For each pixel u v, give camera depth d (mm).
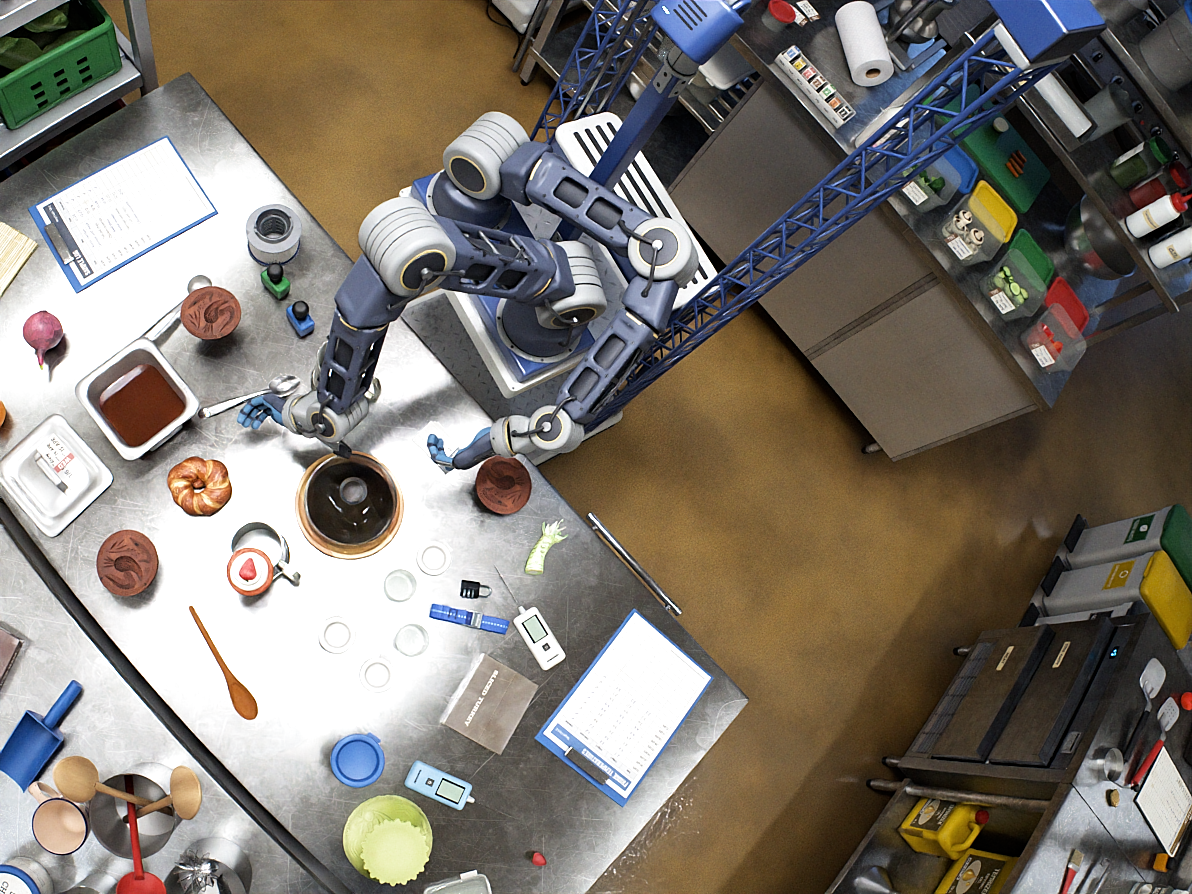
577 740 1453
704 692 1575
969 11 3472
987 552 3082
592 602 1537
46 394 1249
